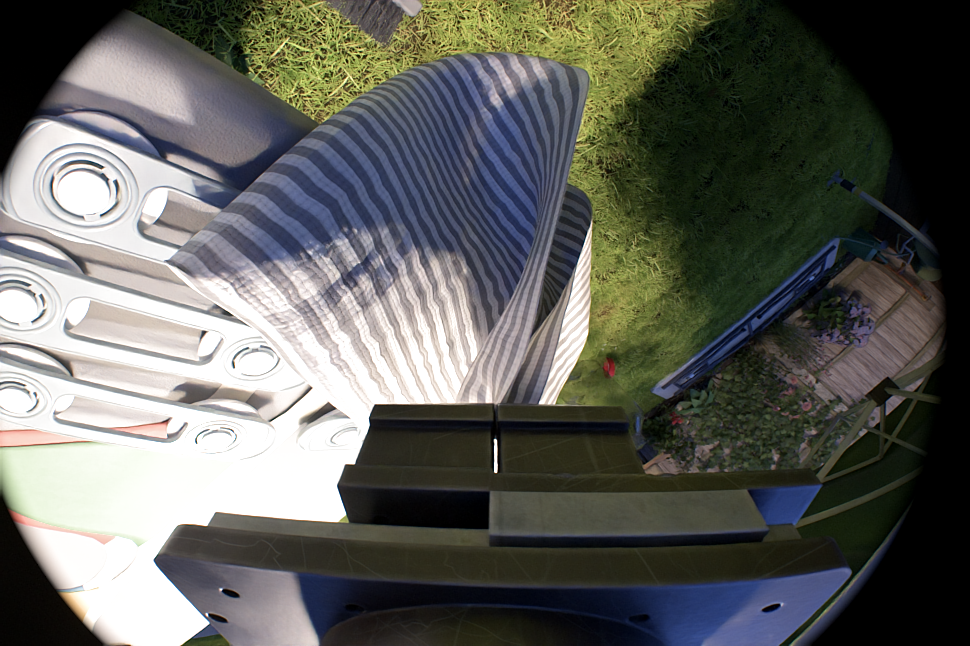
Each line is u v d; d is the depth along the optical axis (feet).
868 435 5.512
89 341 0.442
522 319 0.535
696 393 11.848
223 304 0.376
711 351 10.018
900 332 10.172
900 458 4.530
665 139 4.016
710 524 0.183
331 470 1.020
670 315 7.461
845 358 11.001
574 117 0.565
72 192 0.327
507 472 0.236
